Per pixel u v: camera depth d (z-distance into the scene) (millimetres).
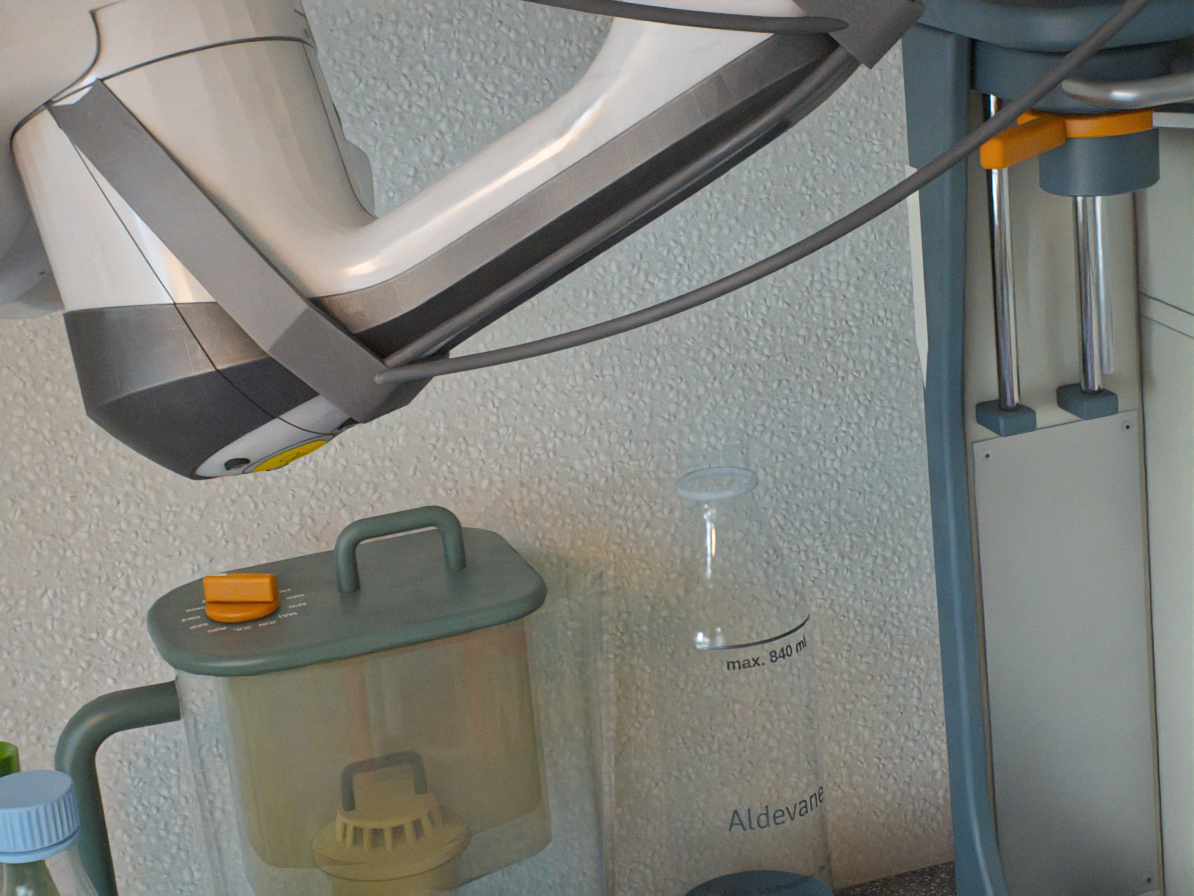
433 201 804
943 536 1278
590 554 1413
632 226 832
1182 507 1280
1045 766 1327
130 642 1347
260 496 1349
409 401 857
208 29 819
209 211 804
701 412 1412
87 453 1316
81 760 1239
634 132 783
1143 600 1320
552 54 1338
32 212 885
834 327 1423
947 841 1525
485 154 803
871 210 753
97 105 815
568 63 1342
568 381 1384
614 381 1392
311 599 1259
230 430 819
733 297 1401
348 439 1356
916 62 1210
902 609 1479
